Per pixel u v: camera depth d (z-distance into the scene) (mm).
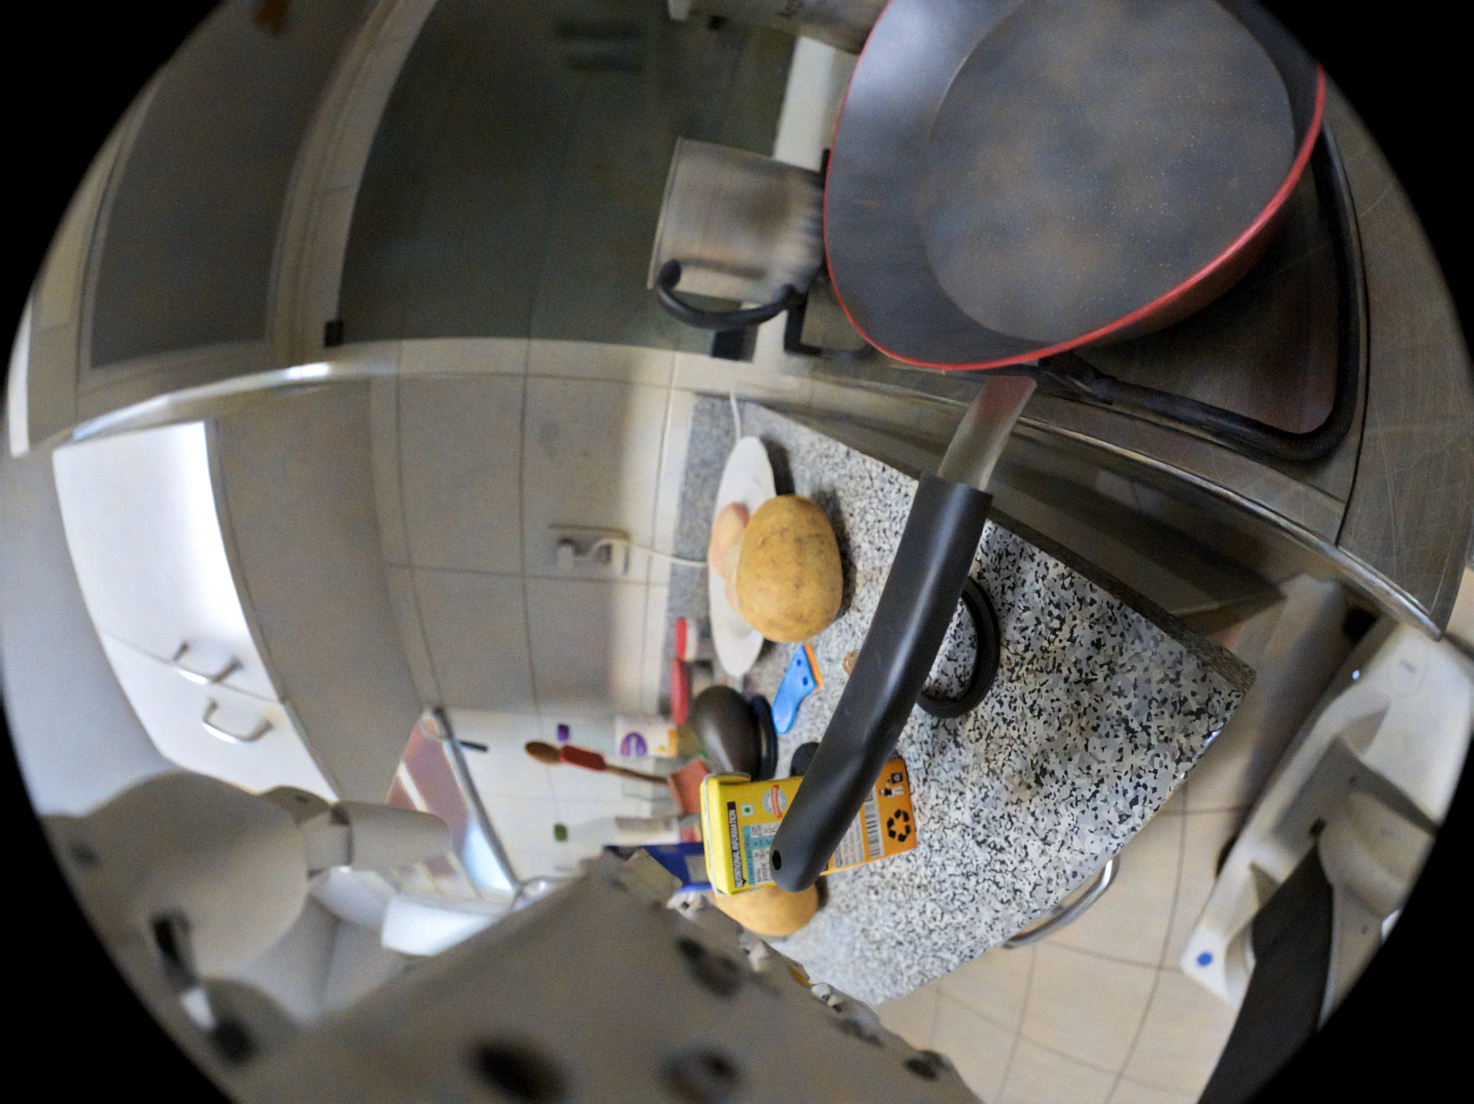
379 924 1124
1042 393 157
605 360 525
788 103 354
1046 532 192
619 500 609
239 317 240
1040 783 123
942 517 100
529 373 507
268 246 240
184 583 190
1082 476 808
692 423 568
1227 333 69
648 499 618
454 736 715
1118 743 96
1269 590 264
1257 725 356
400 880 1004
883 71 128
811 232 266
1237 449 74
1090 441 137
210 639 221
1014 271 119
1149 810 77
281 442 278
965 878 143
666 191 232
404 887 1023
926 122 143
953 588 101
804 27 157
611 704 758
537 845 920
